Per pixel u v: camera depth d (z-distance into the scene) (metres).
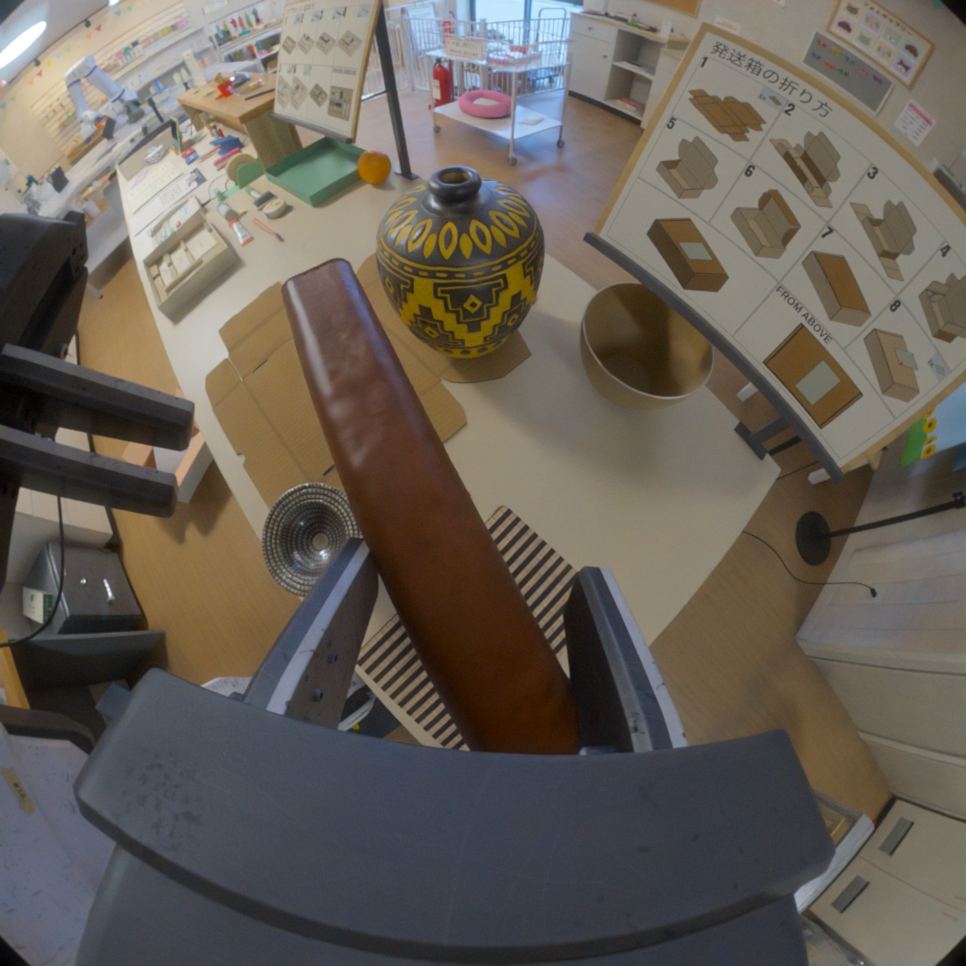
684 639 1.171
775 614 1.175
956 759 0.383
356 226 0.640
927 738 0.549
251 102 0.571
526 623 0.083
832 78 0.777
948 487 0.743
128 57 1.253
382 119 2.086
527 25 2.027
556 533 0.483
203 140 0.958
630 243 0.334
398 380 0.104
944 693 0.464
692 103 0.199
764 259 0.248
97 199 2.280
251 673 1.151
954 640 0.435
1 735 0.078
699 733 1.074
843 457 0.276
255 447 0.517
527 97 2.174
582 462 0.507
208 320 0.593
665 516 0.486
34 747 0.106
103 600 0.991
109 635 0.882
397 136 0.580
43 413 0.058
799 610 1.172
